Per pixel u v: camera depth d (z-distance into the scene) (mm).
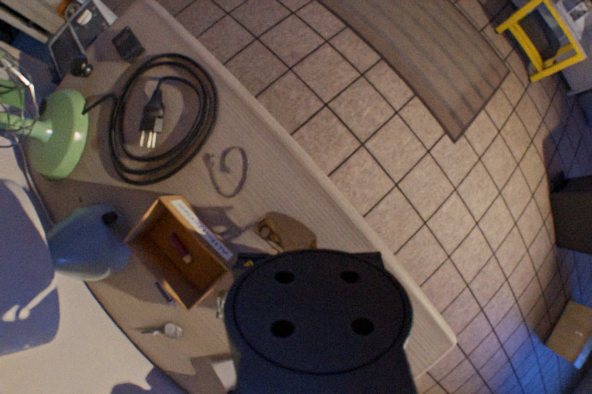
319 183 318
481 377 963
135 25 325
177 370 324
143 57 324
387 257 317
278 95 994
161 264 292
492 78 957
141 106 324
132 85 321
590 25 452
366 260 96
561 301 939
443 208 974
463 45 961
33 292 124
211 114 321
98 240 263
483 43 956
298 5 990
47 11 850
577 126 935
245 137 320
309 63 990
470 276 969
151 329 325
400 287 81
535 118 952
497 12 954
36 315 123
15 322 101
